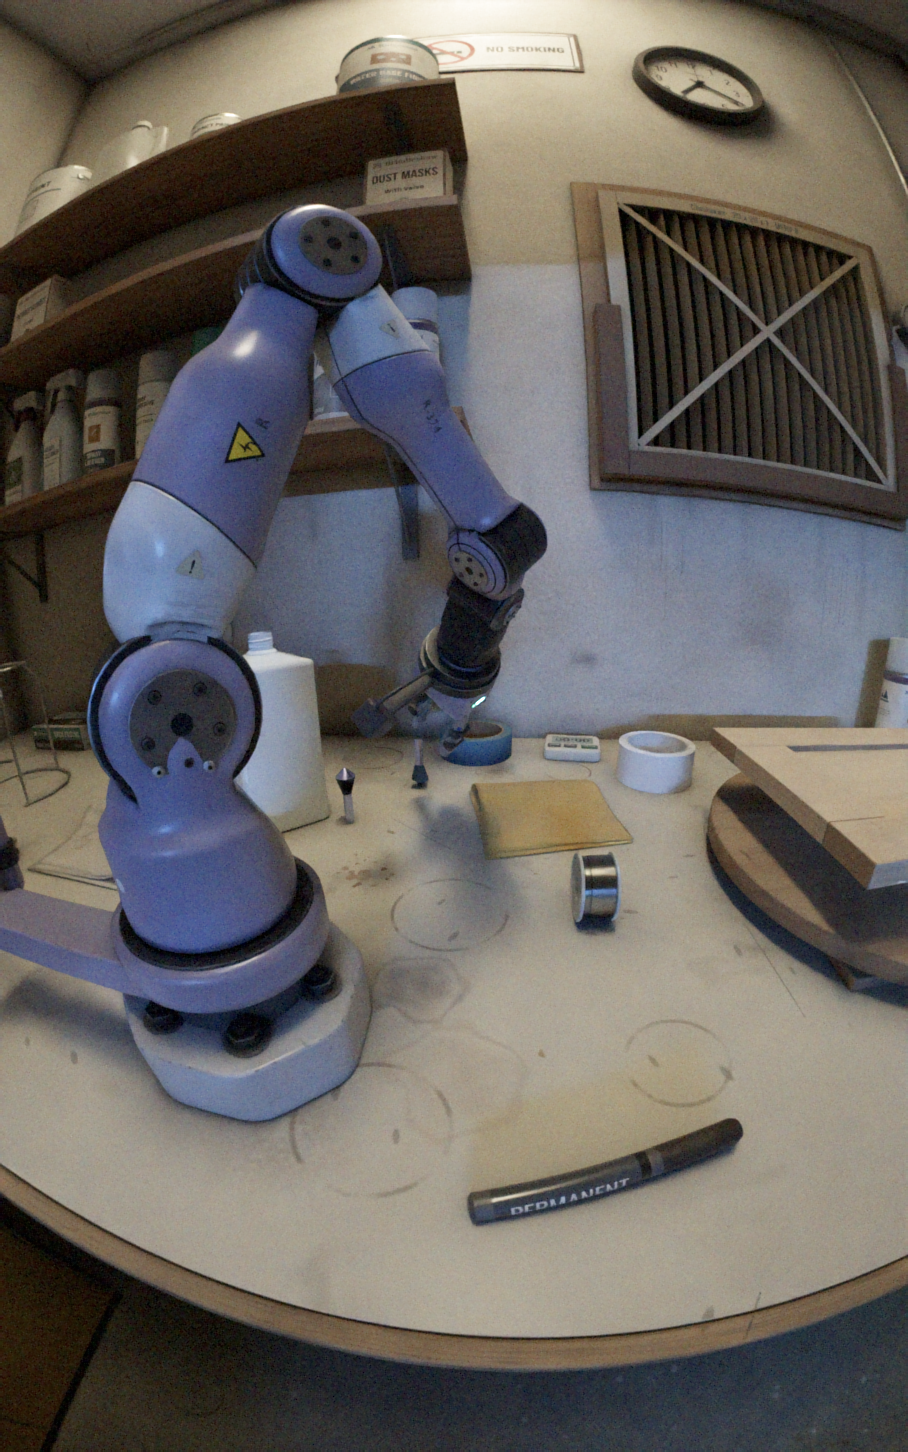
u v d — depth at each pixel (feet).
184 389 0.515
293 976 0.707
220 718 0.614
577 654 2.461
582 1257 0.445
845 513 2.014
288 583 2.492
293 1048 0.687
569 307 1.902
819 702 2.381
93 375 1.758
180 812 0.604
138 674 0.542
